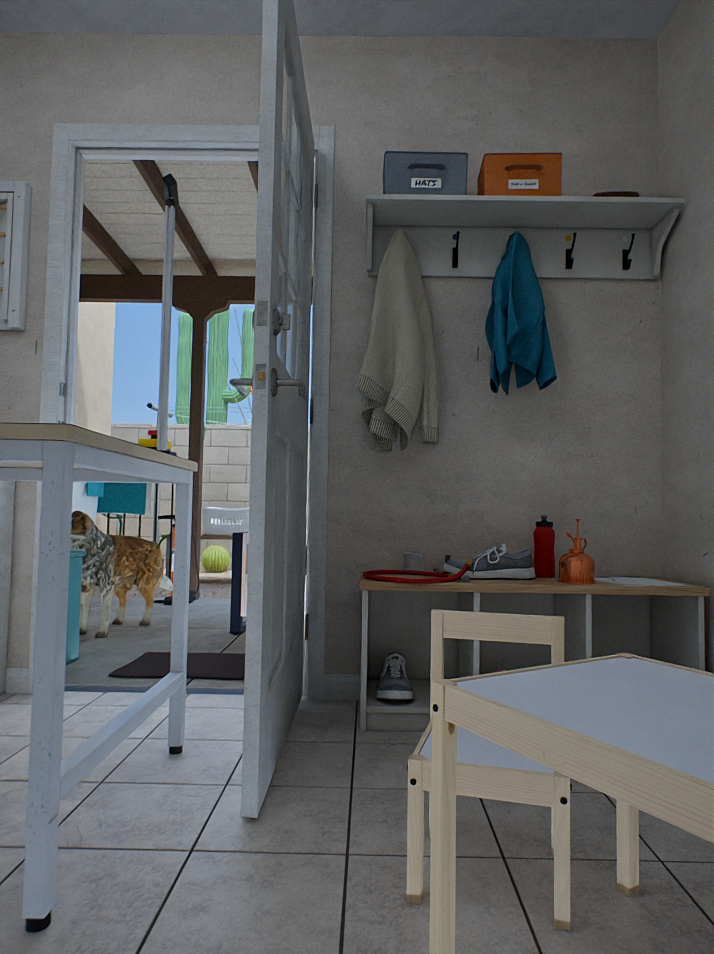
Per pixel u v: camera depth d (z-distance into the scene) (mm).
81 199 2488
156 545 3757
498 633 1299
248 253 4781
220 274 5160
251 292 4818
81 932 996
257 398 1401
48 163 2389
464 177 2159
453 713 907
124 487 4744
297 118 2014
